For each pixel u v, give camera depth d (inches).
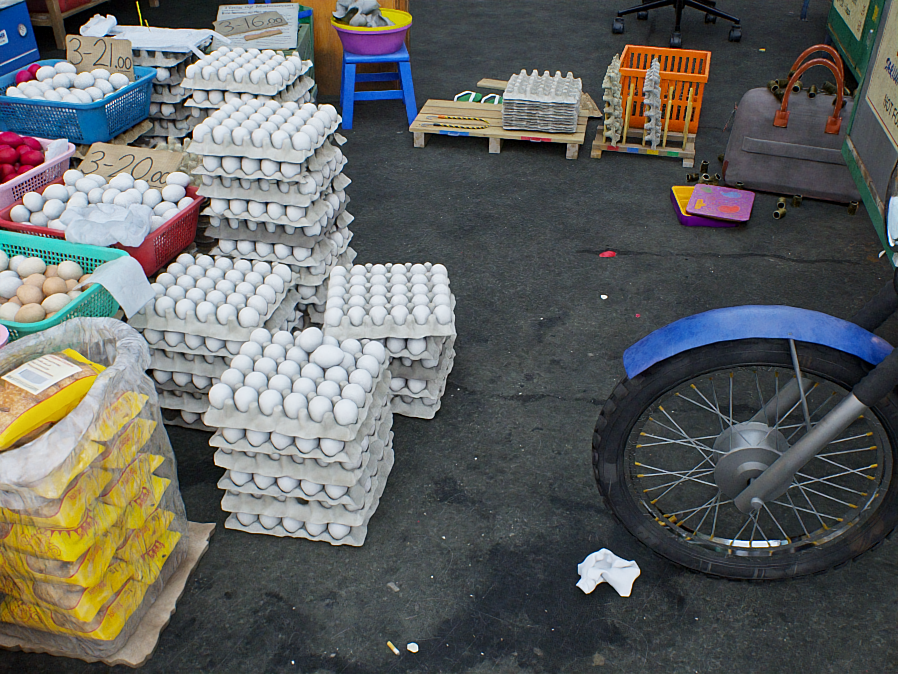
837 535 60.16
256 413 61.57
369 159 133.09
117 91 90.90
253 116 79.85
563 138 132.23
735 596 63.30
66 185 82.68
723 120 149.00
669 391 56.35
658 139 132.02
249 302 72.92
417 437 78.09
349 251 92.51
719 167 131.40
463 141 139.73
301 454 62.09
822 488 72.87
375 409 66.98
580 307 97.05
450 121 138.21
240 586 63.78
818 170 118.59
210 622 61.07
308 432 61.14
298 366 65.32
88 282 66.53
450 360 86.63
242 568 65.21
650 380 55.80
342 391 62.71
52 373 53.00
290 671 57.81
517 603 62.66
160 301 72.59
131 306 67.76
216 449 76.53
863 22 146.14
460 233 112.21
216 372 74.04
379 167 130.46
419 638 60.09
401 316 74.90
